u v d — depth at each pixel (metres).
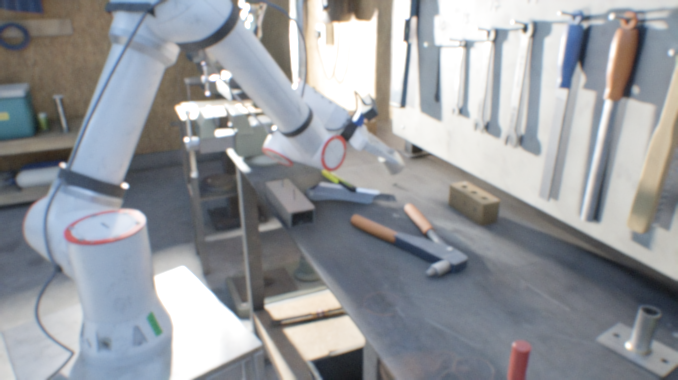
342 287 0.847
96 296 0.765
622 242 0.845
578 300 0.807
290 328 1.753
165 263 2.651
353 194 1.158
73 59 3.518
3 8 3.035
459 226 1.051
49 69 3.483
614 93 0.782
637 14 0.756
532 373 0.659
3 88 3.148
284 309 1.855
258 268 1.788
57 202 0.836
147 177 3.813
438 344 0.713
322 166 1.073
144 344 0.808
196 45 0.830
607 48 0.811
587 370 0.663
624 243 0.842
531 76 0.971
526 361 0.504
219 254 2.732
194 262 2.657
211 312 0.928
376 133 1.619
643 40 0.754
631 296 0.816
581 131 0.884
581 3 0.842
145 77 0.868
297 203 1.073
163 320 0.844
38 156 3.654
